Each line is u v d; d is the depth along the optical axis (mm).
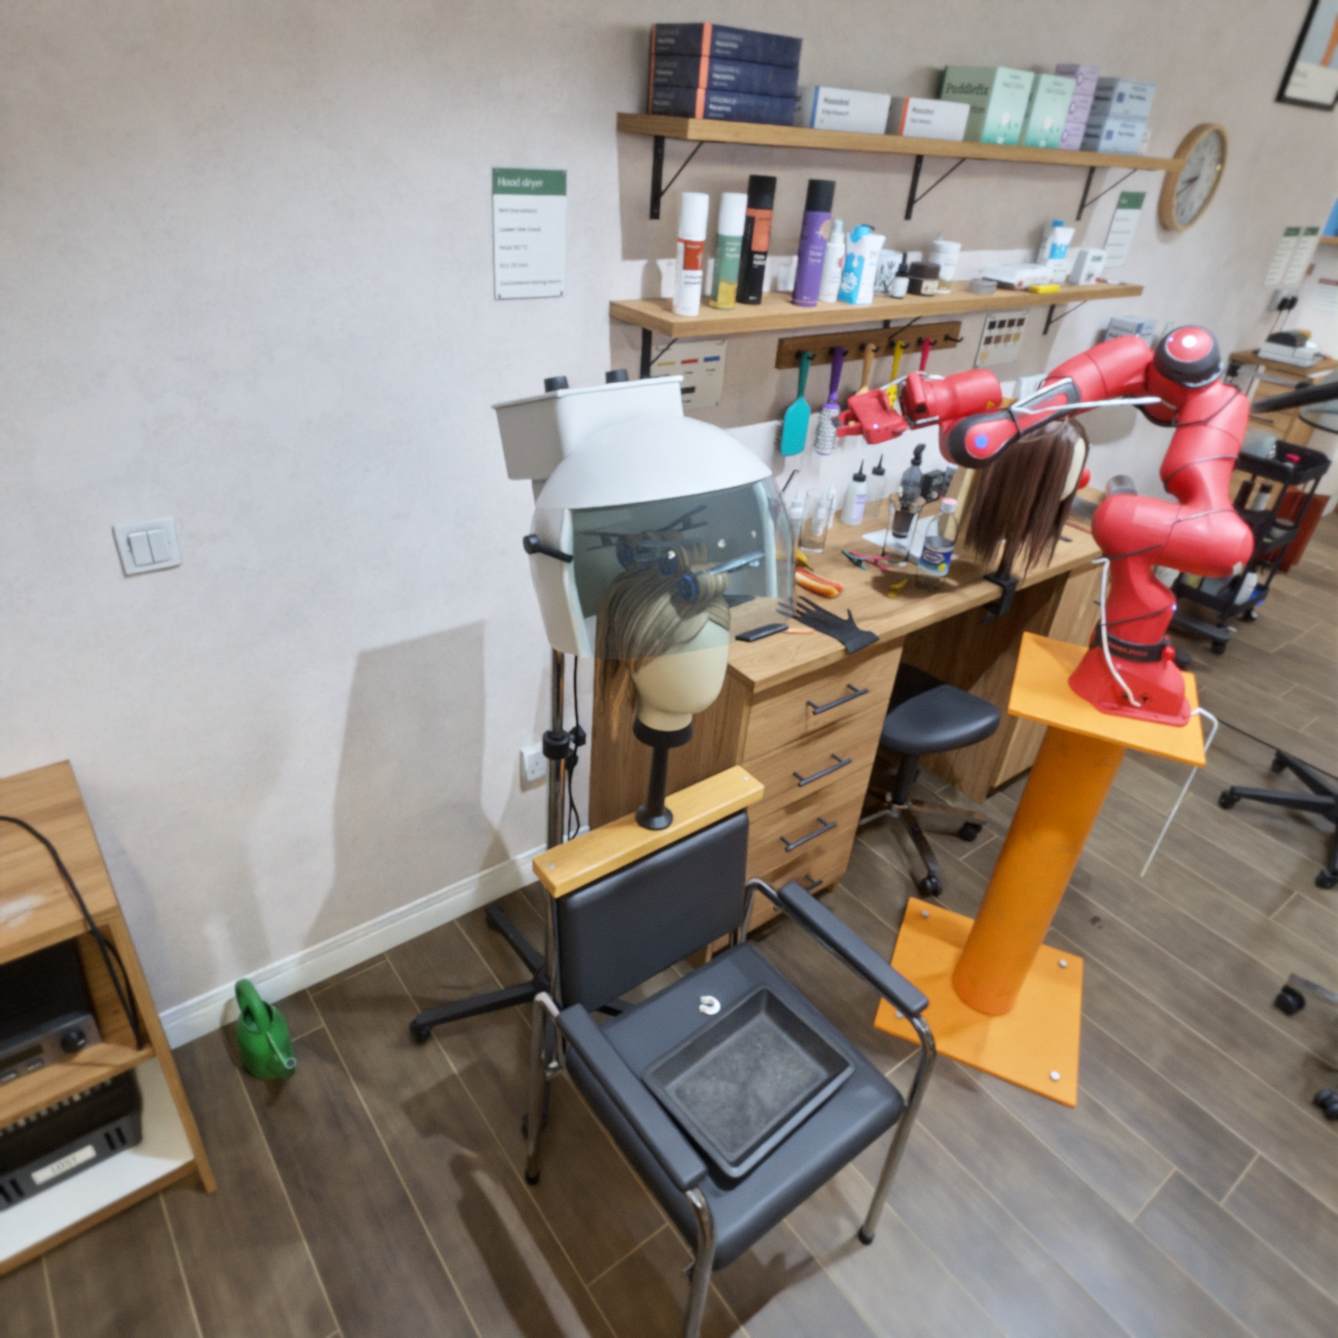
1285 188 3290
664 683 1235
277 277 1398
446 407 1672
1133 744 1621
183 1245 1638
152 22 1170
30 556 1369
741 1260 1687
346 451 1595
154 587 1502
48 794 1469
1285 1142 1974
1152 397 1686
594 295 1753
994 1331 1619
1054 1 2141
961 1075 2054
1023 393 2796
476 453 1756
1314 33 2894
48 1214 1575
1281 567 4745
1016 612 2594
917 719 2417
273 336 1434
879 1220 1768
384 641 1827
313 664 1752
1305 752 3292
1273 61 2845
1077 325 2863
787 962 2292
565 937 1411
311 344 1475
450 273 1561
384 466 1652
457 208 1517
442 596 1863
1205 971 2371
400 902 2205
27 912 1264
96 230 1235
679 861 1492
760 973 1658
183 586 1530
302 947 2078
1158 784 3057
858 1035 2124
